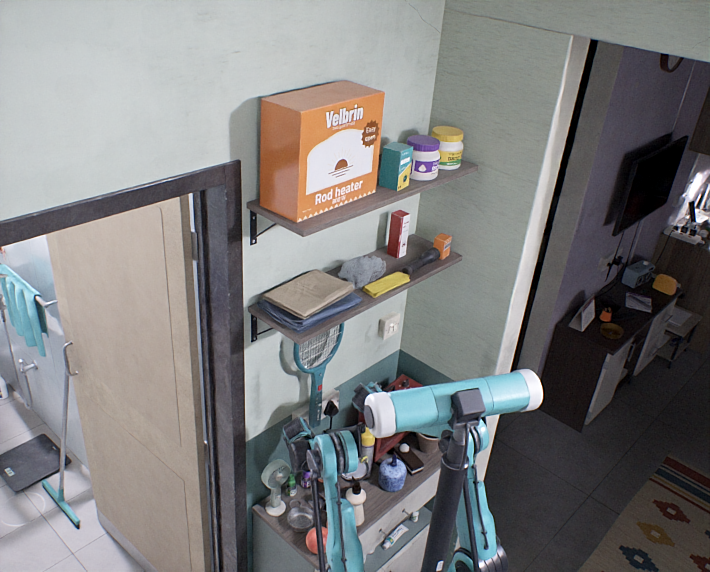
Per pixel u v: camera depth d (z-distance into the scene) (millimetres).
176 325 1994
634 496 3578
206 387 2074
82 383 2690
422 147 1880
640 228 4328
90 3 1234
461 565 1691
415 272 2117
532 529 3346
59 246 2354
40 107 1245
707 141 4283
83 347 2540
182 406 2160
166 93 1424
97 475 2971
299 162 1551
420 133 2148
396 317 2447
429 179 1930
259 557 2396
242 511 2270
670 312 4367
